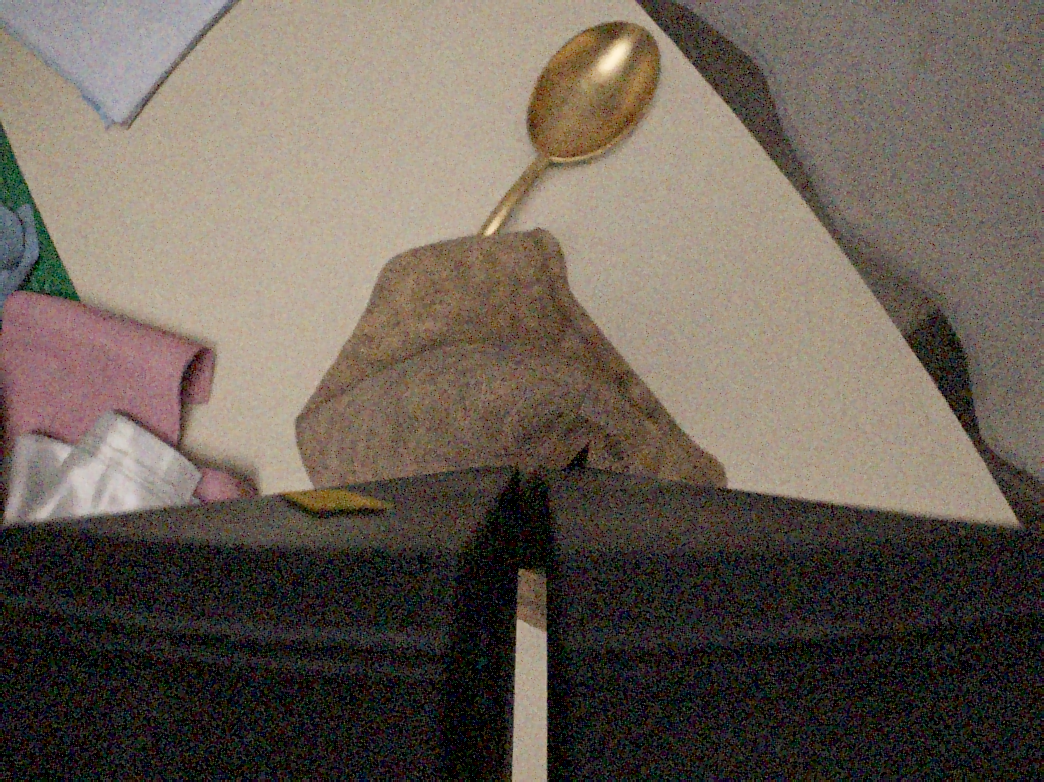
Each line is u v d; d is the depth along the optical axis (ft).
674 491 0.219
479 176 1.157
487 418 0.465
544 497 0.365
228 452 1.097
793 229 1.159
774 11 1.051
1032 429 0.987
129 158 1.150
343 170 1.154
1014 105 0.673
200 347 1.060
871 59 0.875
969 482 1.117
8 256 1.078
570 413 0.371
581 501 0.190
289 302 1.126
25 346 1.068
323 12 1.189
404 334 0.987
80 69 1.125
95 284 1.123
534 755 1.053
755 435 1.118
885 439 1.122
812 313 1.143
